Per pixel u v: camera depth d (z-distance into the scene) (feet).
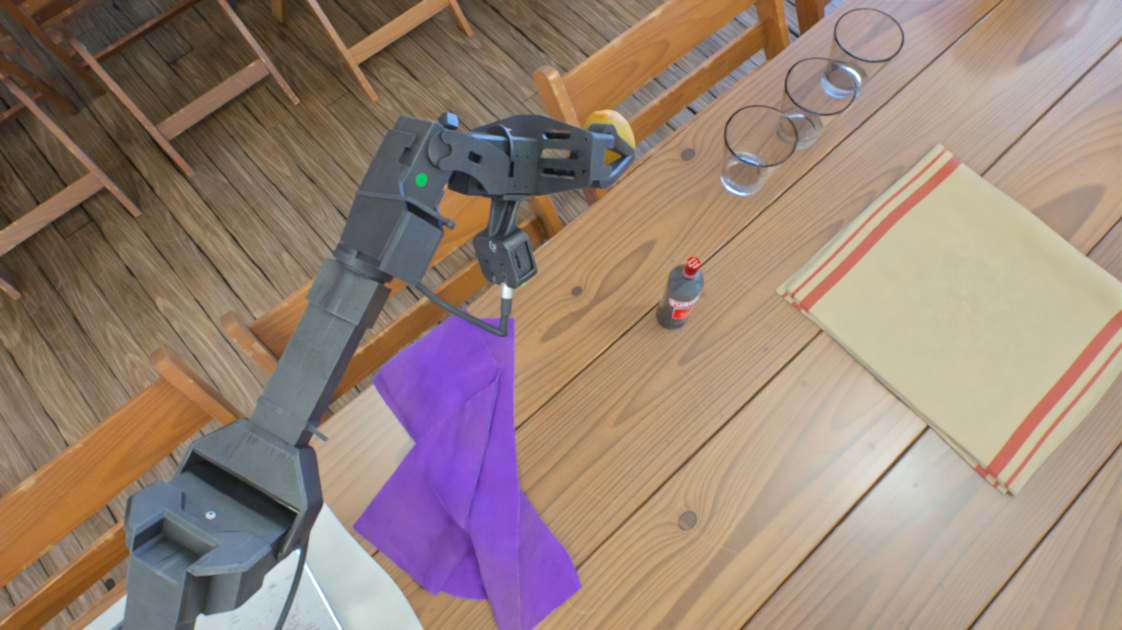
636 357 2.748
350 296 1.593
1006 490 2.535
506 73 6.372
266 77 6.395
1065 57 3.257
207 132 6.181
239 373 5.355
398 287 3.043
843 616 2.395
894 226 2.915
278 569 2.437
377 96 6.285
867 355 2.713
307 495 1.562
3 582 2.626
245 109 6.267
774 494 2.548
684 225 2.960
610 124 1.867
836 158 3.072
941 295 2.803
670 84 6.300
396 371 2.714
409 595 2.440
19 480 5.079
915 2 3.391
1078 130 3.108
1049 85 3.199
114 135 6.183
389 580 2.456
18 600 4.780
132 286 5.639
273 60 6.466
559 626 2.397
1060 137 3.096
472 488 2.497
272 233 5.798
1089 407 2.636
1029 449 2.565
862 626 2.383
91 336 5.484
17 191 5.985
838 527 2.504
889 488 2.550
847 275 2.837
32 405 5.285
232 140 6.146
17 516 2.567
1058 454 2.586
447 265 5.667
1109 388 2.675
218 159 6.075
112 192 5.737
